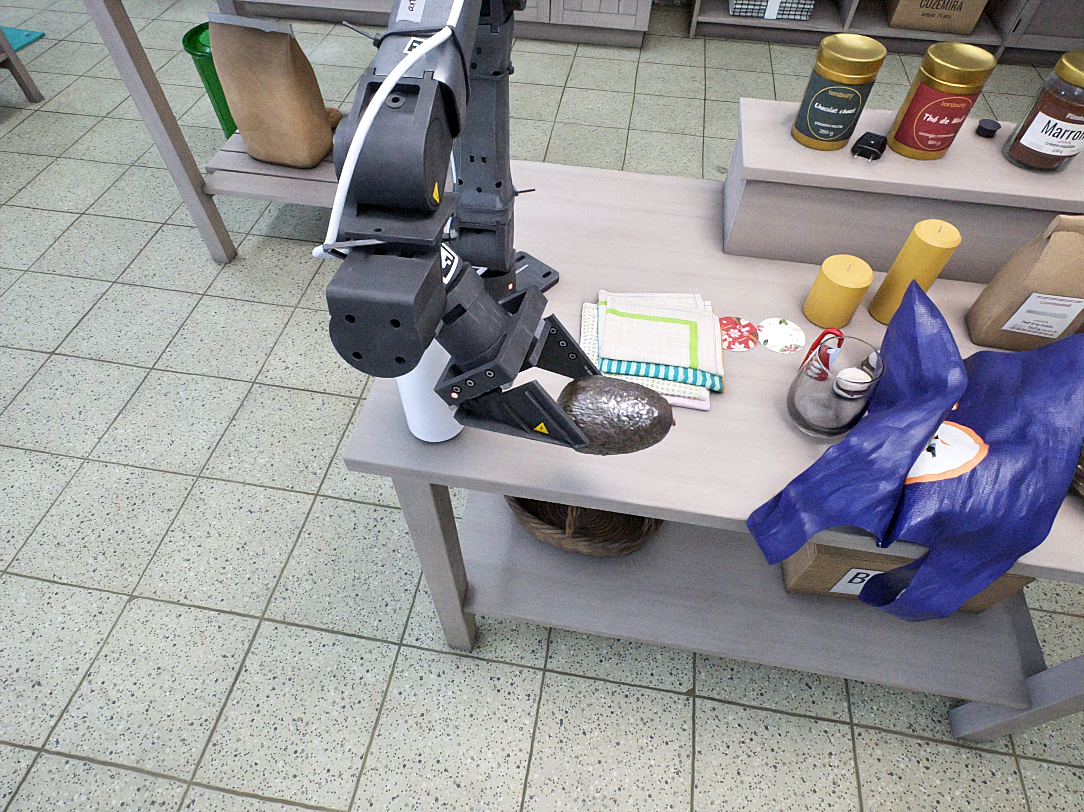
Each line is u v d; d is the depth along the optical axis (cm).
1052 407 61.7
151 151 240.2
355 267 39.5
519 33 302.0
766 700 123.8
